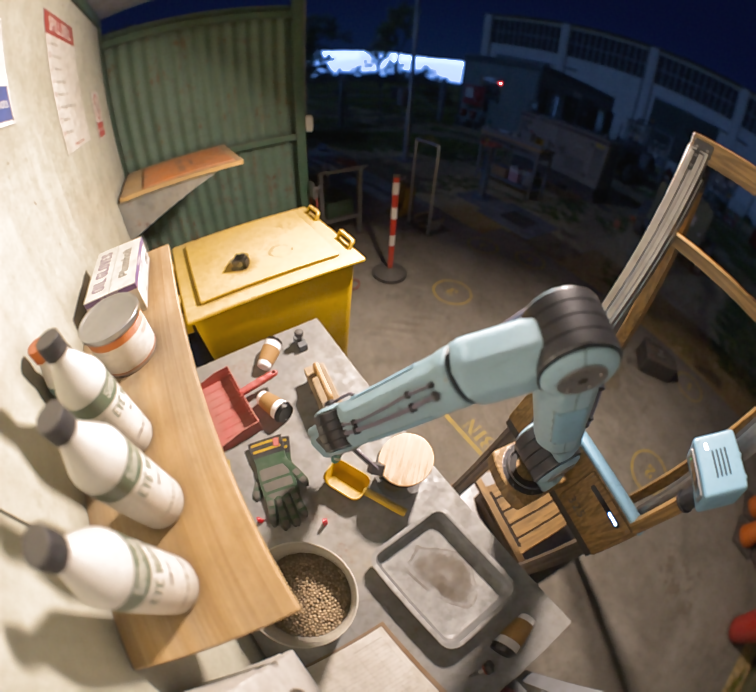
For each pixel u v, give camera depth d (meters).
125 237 1.067
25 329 0.272
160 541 0.271
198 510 0.307
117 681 0.121
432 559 0.654
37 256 0.336
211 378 0.948
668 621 0.906
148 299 0.556
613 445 1.765
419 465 0.695
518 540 1.118
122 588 0.139
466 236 3.505
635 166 6.979
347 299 1.375
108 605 0.126
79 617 0.144
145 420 0.352
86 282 0.553
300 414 0.922
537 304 0.333
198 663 0.265
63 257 0.445
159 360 0.453
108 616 0.185
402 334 2.377
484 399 0.354
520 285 2.912
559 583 1.206
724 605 0.831
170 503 0.278
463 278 2.917
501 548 0.673
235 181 1.757
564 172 5.216
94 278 0.500
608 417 1.919
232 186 1.768
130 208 1.083
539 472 0.598
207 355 2.133
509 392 0.342
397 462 0.707
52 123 0.389
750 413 0.407
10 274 0.250
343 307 1.392
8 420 0.189
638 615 0.988
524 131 4.044
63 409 0.169
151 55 0.964
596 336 0.275
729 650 0.581
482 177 4.152
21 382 0.236
